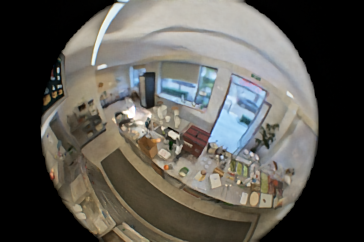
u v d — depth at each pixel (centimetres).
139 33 53.6
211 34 52.8
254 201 48.8
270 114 149.7
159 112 123.1
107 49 66.7
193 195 125.8
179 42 104.6
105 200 48.3
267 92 139.1
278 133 128.7
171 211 102.4
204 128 338.0
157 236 36.4
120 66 357.0
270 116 151.8
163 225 70.7
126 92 516.4
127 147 214.0
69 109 85.2
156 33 63.6
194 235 49.8
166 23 38.6
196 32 56.8
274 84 92.8
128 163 175.3
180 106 352.1
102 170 130.5
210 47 102.1
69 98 73.1
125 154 193.9
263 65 59.8
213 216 88.6
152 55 240.0
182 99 319.9
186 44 112.4
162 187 146.6
